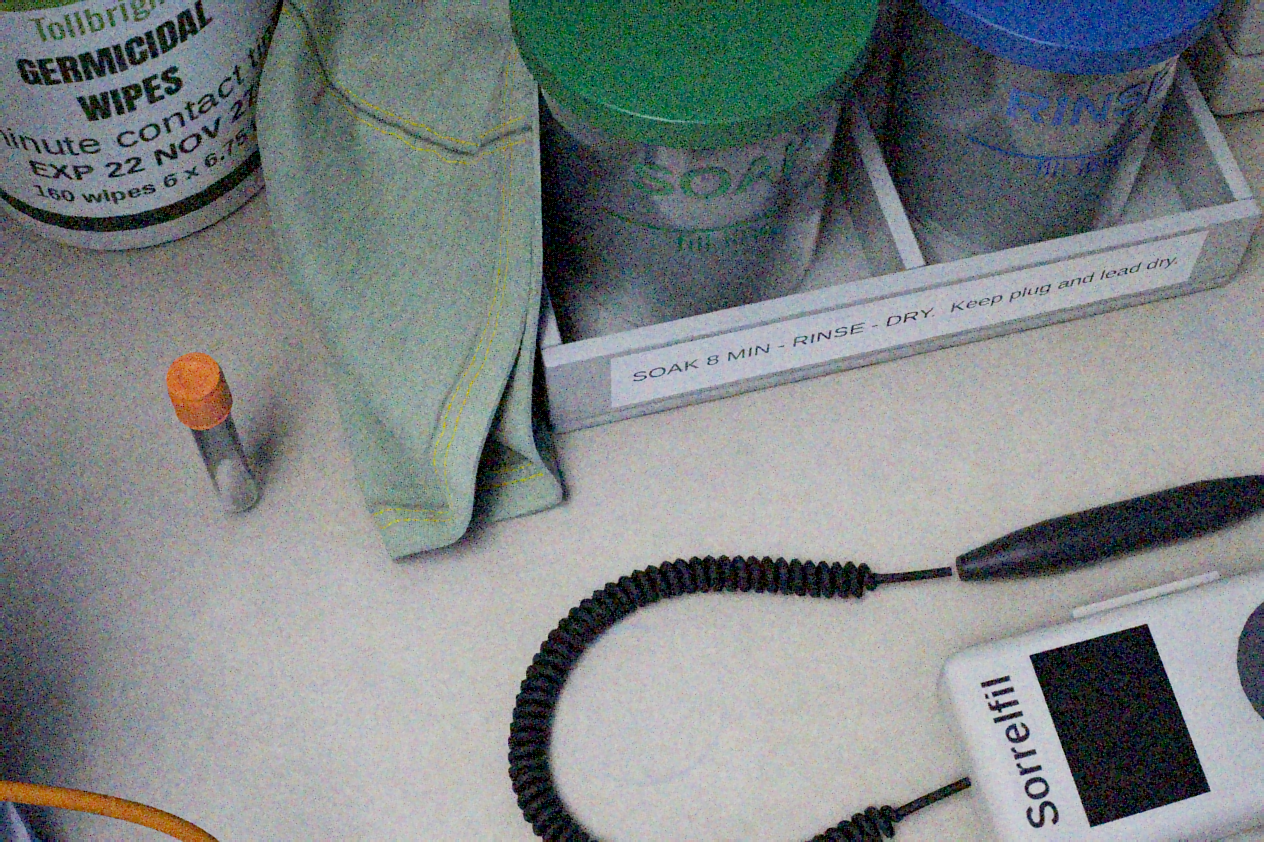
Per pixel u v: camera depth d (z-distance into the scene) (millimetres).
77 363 644
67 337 649
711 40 543
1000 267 610
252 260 665
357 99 645
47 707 583
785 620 599
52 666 590
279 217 630
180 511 617
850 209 660
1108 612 572
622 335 597
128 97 593
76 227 650
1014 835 537
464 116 637
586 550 611
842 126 646
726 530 614
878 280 607
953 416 635
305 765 575
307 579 605
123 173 624
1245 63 663
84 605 600
